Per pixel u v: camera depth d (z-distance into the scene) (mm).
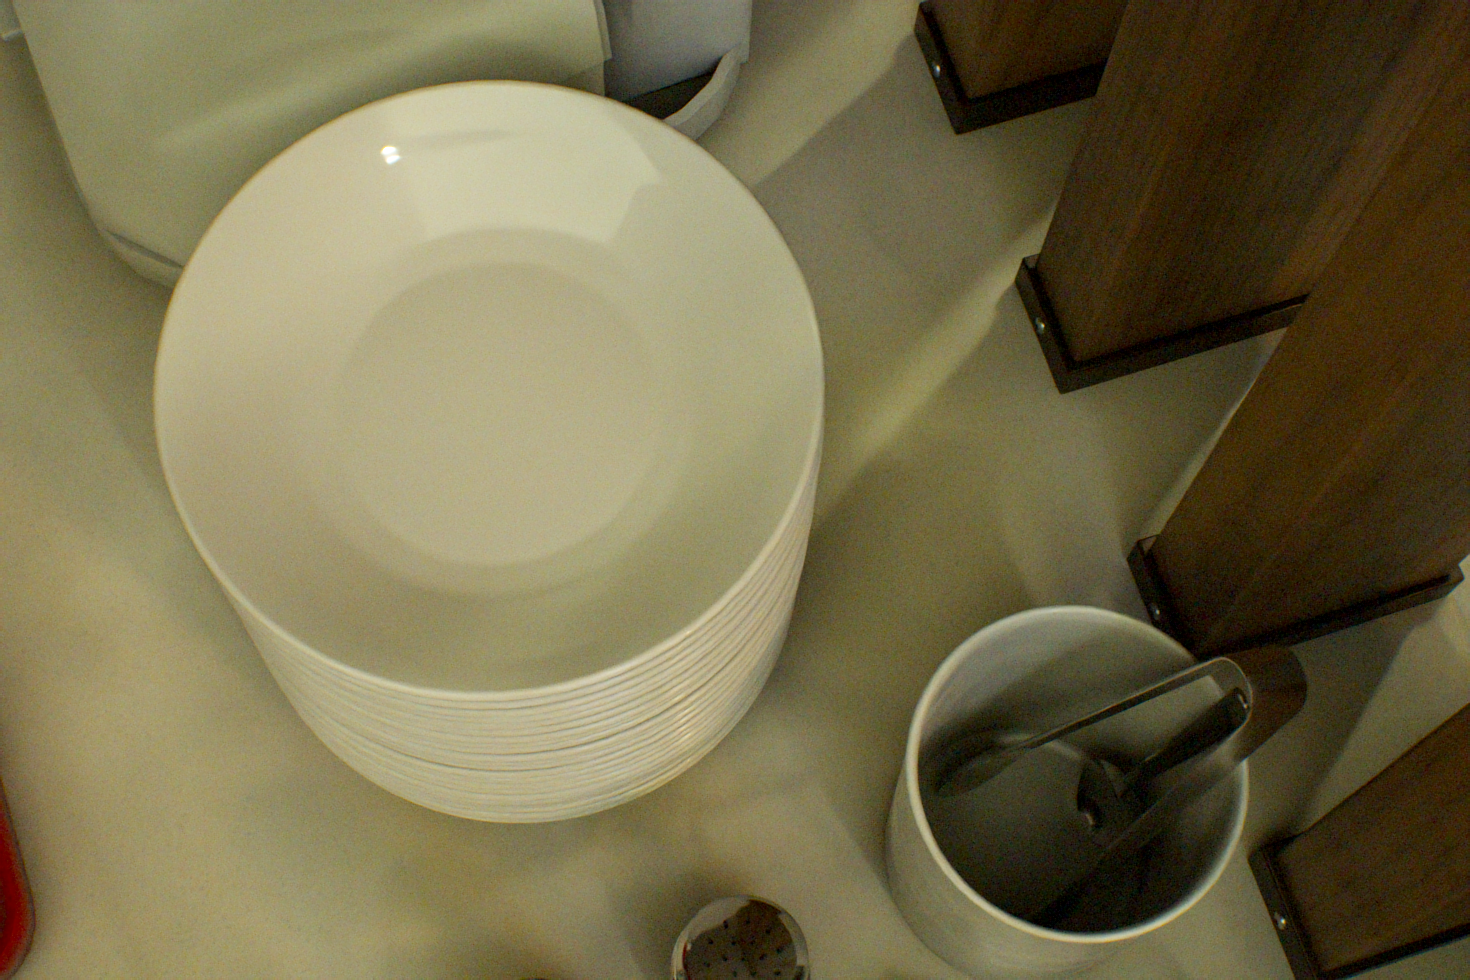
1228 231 668
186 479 557
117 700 705
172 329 569
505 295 599
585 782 632
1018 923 580
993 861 692
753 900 615
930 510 733
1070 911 659
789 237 763
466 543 576
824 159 773
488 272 601
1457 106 444
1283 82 585
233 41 668
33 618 713
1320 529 601
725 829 697
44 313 747
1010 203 770
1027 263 743
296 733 703
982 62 741
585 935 685
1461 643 723
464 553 575
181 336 570
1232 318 738
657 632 548
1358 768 709
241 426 573
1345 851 622
